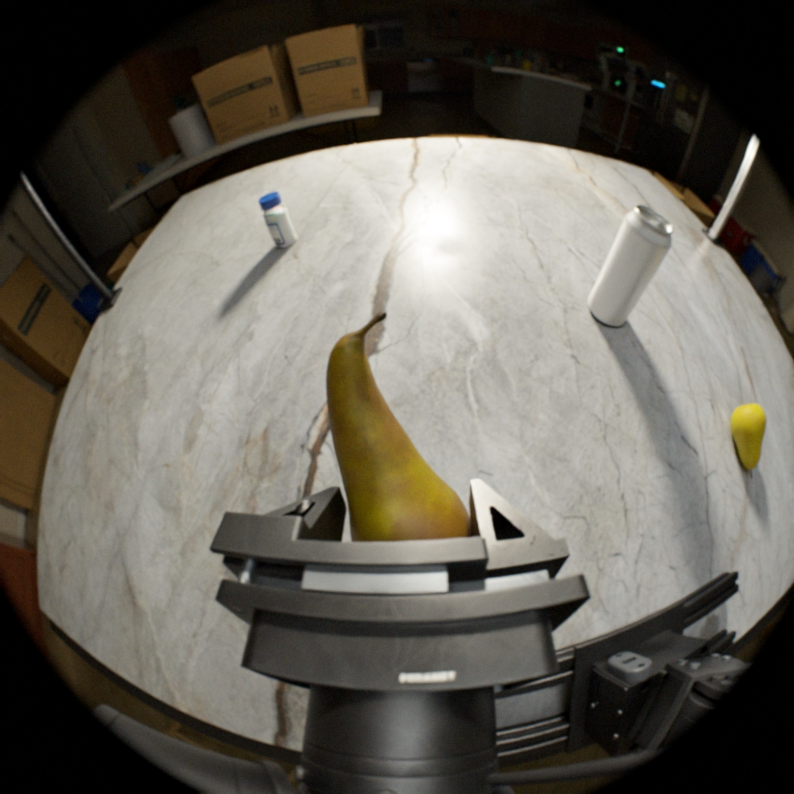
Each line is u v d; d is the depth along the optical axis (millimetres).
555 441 306
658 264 253
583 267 423
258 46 2042
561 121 1717
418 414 333
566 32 2149
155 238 641
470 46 3114
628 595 220
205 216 632
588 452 296
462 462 306
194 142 1014
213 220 608
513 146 693
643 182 624
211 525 291
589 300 374
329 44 698
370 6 2275
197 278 494
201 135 1011
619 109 2188
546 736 141
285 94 951
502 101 1955
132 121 1330
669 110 1269
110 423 365
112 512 298
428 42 3105
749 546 196
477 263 434
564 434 308
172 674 199
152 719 515
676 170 1663
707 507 241
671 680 91
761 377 302
